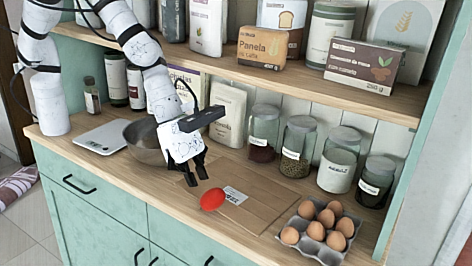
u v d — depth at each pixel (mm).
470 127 813
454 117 824
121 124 1216
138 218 988
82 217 1228
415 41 723
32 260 1755
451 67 528
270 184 964
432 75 797
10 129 2407
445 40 757
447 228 935
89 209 1151
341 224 772
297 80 737
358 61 698
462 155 846
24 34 940
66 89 1254
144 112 1362
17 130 2355
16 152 2507
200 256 882
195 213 843
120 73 1321
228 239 776
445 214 924
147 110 1381
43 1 832
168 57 865
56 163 1161
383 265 731
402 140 892
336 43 717
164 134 781
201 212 848
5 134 2496
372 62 680
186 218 838
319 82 734
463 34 504
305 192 948
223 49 950
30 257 1771
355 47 693
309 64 830
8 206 2106
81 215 1226
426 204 943
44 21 889
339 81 740
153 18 1131
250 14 1001
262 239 778
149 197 896
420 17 702
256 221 824
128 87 1449
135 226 1016
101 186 1041
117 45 958
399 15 724
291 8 823
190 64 832
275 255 738
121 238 1116
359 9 832
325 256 732
